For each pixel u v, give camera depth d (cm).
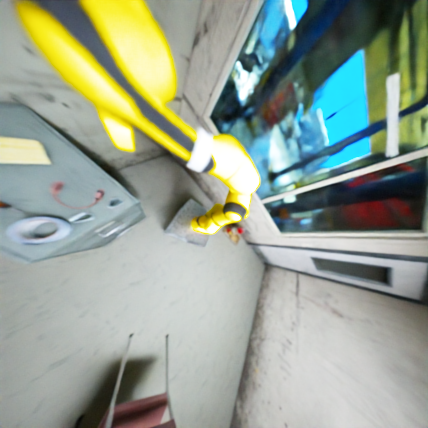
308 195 333.5
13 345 60.1
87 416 70.5
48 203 41.0
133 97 12.4
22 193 37.9
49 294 70.3
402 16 293.5
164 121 14.4
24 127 40.9
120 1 11.7
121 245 98.4
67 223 42.2
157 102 13.8
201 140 17.4
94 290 82.9
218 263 170.0
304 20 376.3
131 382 85.9
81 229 45.1
